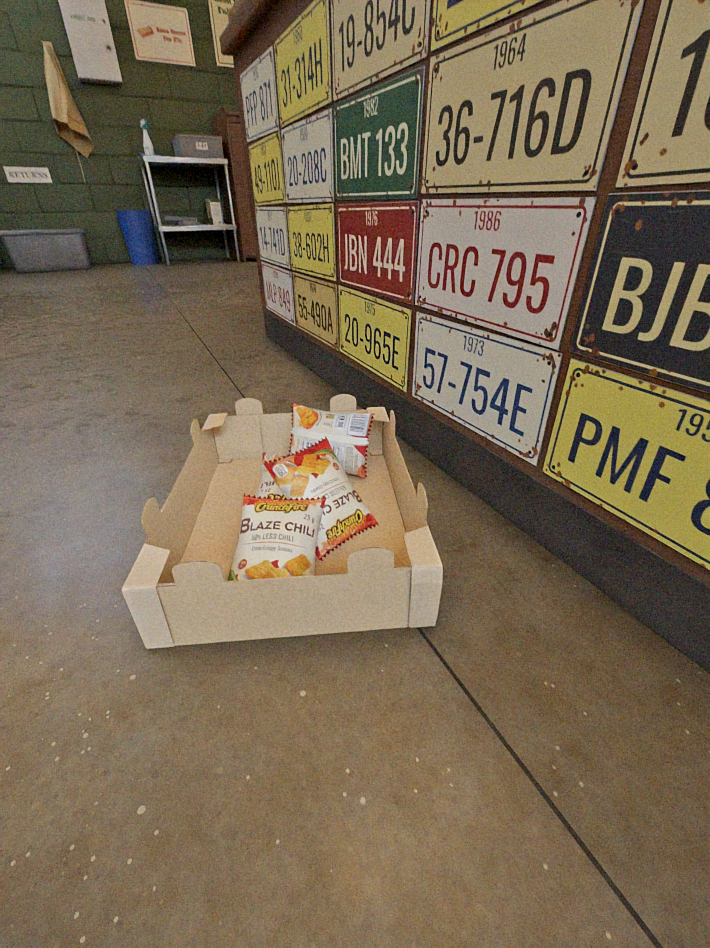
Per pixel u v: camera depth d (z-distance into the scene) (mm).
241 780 356
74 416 996
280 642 469
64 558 586
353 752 373
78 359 1384
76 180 3613
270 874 305
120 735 387
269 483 633
